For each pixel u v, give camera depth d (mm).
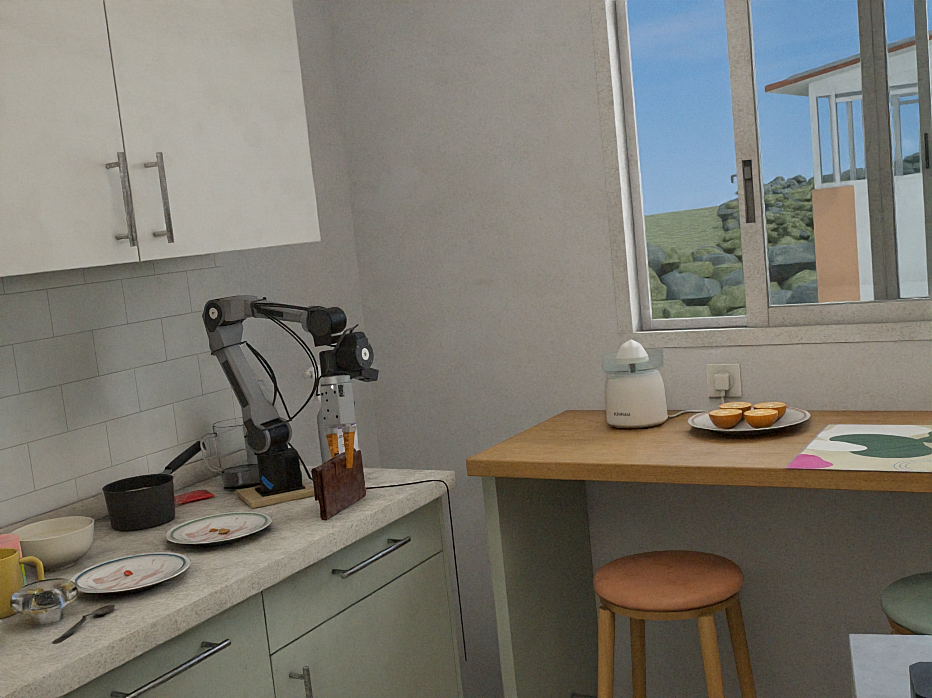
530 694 2586
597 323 2809
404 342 3121
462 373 3039
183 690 1736
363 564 2095
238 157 2234
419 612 2340
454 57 2895
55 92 1842
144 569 1877
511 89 2827
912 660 1201
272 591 1929
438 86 2933
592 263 2790
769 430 2350
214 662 1798
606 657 2281
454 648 2462
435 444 3122
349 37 3051
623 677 2935
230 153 2213
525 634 2572
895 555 2524
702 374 2689
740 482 2112
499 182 2887
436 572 2404
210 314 2306
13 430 2135
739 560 2717
